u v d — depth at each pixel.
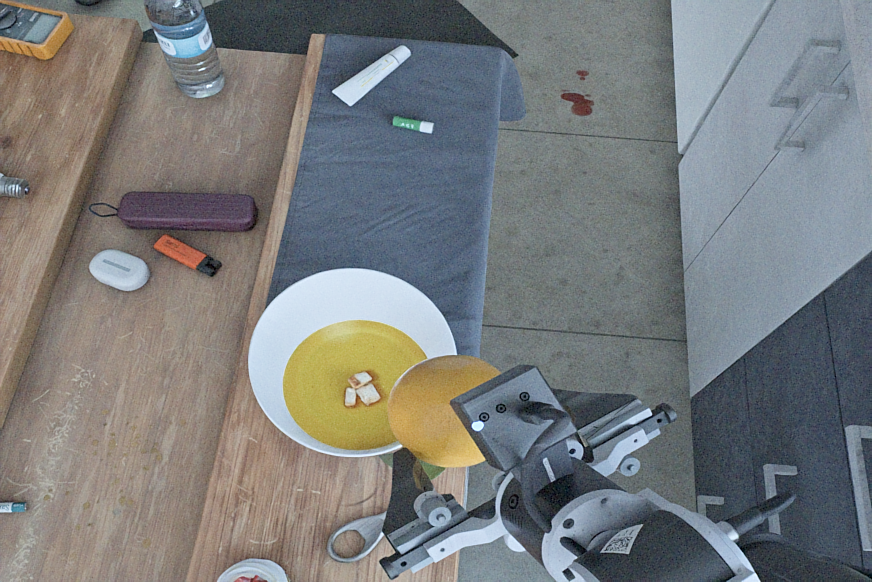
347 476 0.848
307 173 1.021
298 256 0.966
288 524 0.823
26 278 0.940
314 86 1.087
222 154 1.072
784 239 1.299
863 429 0.953
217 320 0.962
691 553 0.338
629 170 2.053
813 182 1.218
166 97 1.113
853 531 1.006
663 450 1.720
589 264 1.922
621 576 0.335
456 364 0.524
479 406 0.391
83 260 0.992
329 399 0.840
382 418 0.833
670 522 0.352
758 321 1.368
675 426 1.745
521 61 2.208
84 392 0.915
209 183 1.050
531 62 2.208
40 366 0.927
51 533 0.844
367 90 1.076
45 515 0.852
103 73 1.084
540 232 1.958
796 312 1.233
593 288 1.893
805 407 1.166
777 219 1.335
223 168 1.062
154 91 1.117
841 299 1.096
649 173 2.051
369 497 0.838
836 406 1.079
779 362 1.268
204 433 0.898
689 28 1.975
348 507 0.833
